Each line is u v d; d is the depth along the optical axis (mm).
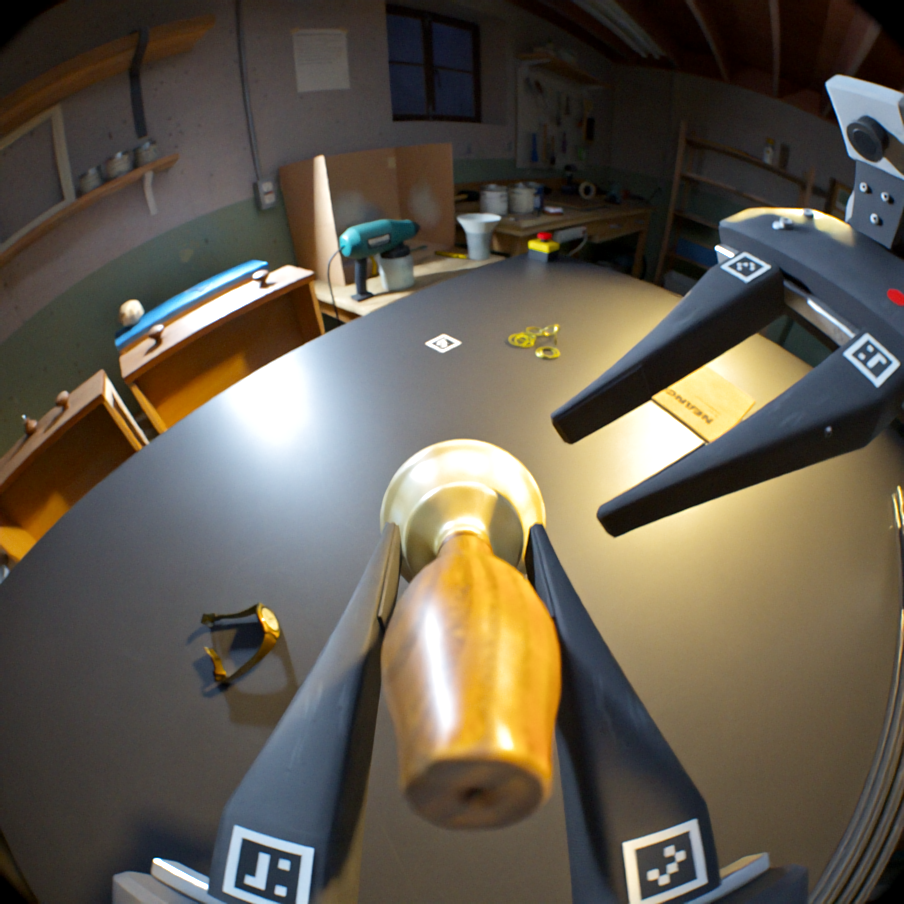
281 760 51
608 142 2113
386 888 145
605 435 467
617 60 1572
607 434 468
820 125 782
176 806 164
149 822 140
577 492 407
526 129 1489
